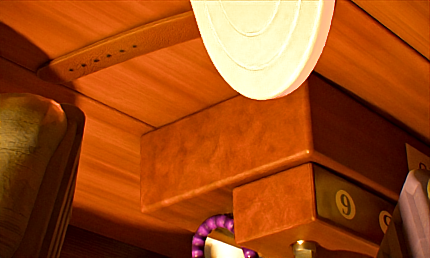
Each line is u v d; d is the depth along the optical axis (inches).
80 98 17.47
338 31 15.59
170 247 25.38
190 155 17.72
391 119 18.67
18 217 3.31
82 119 3.98
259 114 16.88
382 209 17.52
